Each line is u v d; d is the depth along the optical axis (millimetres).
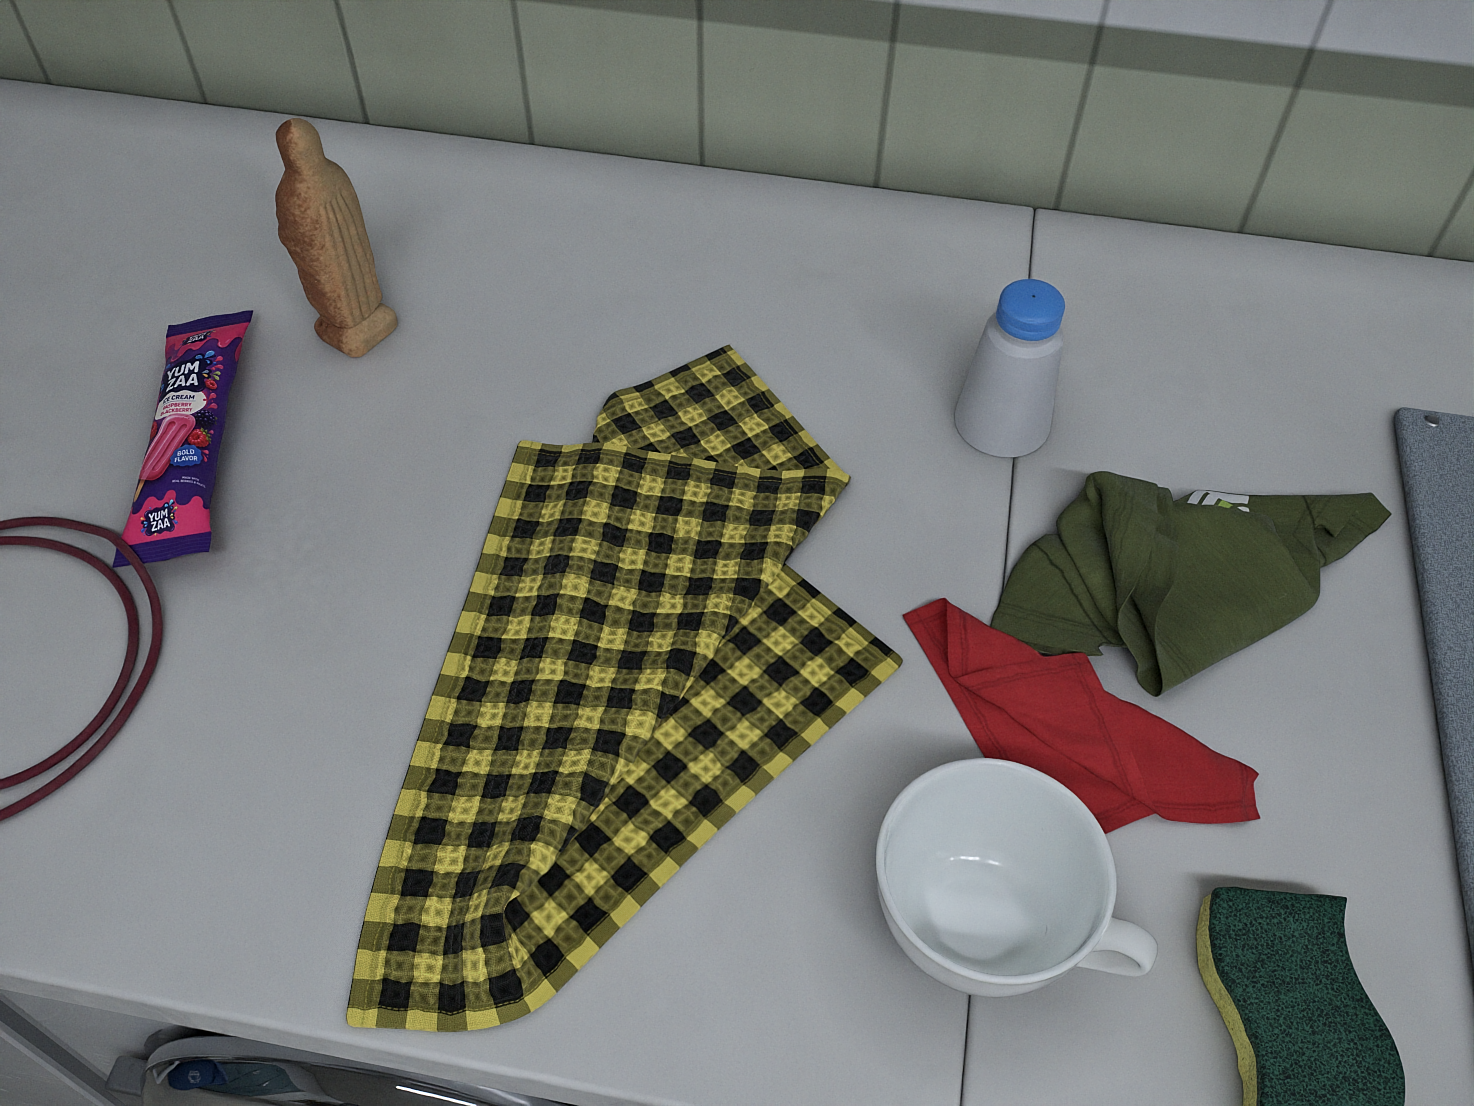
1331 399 888
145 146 1039
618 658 752
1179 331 925
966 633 760
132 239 974
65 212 992
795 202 1005
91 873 684
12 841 694
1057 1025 642
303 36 1008
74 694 747
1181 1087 625
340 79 1033
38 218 988
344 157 1033
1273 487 843
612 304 937
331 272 849
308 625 776
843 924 671
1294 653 769
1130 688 754
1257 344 918
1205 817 705
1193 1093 624
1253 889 658
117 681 745
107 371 895
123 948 661
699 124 1004
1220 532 790
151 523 792
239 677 754
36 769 713
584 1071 628
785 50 942
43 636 770
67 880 682
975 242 979
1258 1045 612
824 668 757
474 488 837
